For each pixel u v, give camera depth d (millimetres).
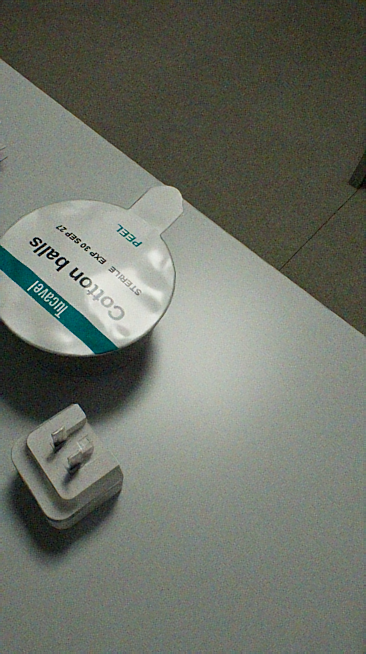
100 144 400
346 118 1787
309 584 278
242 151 1670
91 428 274
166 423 308
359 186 1655
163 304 289
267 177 1632
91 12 1888
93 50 1803
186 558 277
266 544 284
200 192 1576
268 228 1543
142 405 311
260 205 1578
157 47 1846
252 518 290
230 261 365
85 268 291
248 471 301
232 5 1994
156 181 390
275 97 1797
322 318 352
